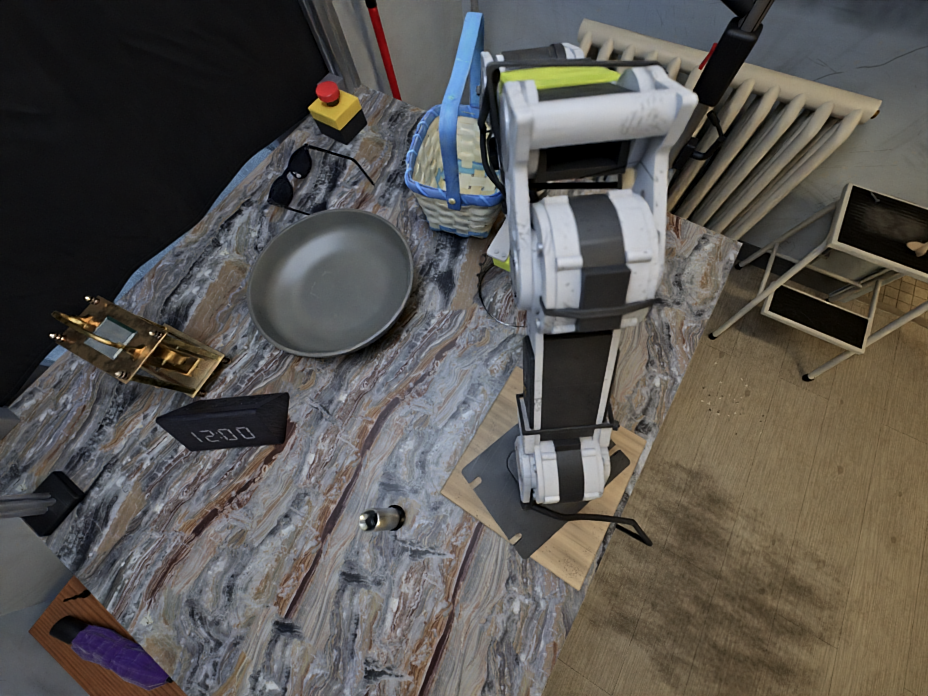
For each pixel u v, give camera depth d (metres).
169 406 0.510
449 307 0.543
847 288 1.338
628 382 0.490
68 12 0.406
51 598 0.857
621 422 0.472
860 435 1.230
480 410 0.486
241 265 0.588
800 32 0.846
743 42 0.519
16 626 0.768
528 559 0.422
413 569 0.425
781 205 1.213
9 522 0.704
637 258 0.164
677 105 0.148
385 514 0.395
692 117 0.645
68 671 0.733
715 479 1.205
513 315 0.533
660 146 0.164
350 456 0.474
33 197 0.453
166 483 0.473
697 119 0.644
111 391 0.522
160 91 0.510
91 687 0.722
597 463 0.288
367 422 0.488
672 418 1.280
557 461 0.288
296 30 0.612
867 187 1.043
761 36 0.886
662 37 0.987
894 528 1.131
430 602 0.412
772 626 1.060
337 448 0.478
